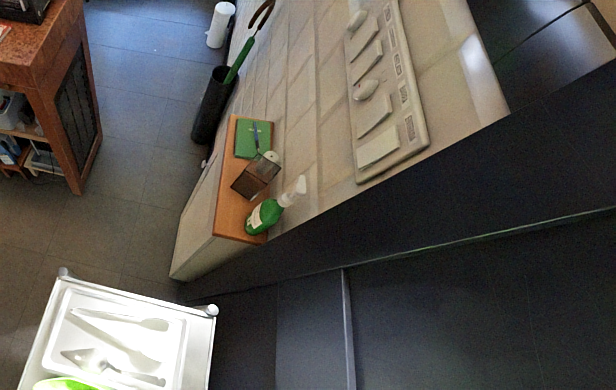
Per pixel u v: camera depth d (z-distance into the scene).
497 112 0.205
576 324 0.125
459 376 0.163
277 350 0.347
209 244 0.631
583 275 0.126
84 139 1.332
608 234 0.122
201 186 0.914
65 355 0.408
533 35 0.189
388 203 0.233
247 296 0.495
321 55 0.502
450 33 0.256
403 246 0.210
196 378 0.401
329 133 0.416
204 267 0.863
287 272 0.367
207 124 1.461
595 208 0.123
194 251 0.737
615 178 0.119
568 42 0.171
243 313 0.495
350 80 0.384
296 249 0.359
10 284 1.307
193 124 1.701
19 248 1.379
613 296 0.117
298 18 0.664
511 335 0.145
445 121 0.241
